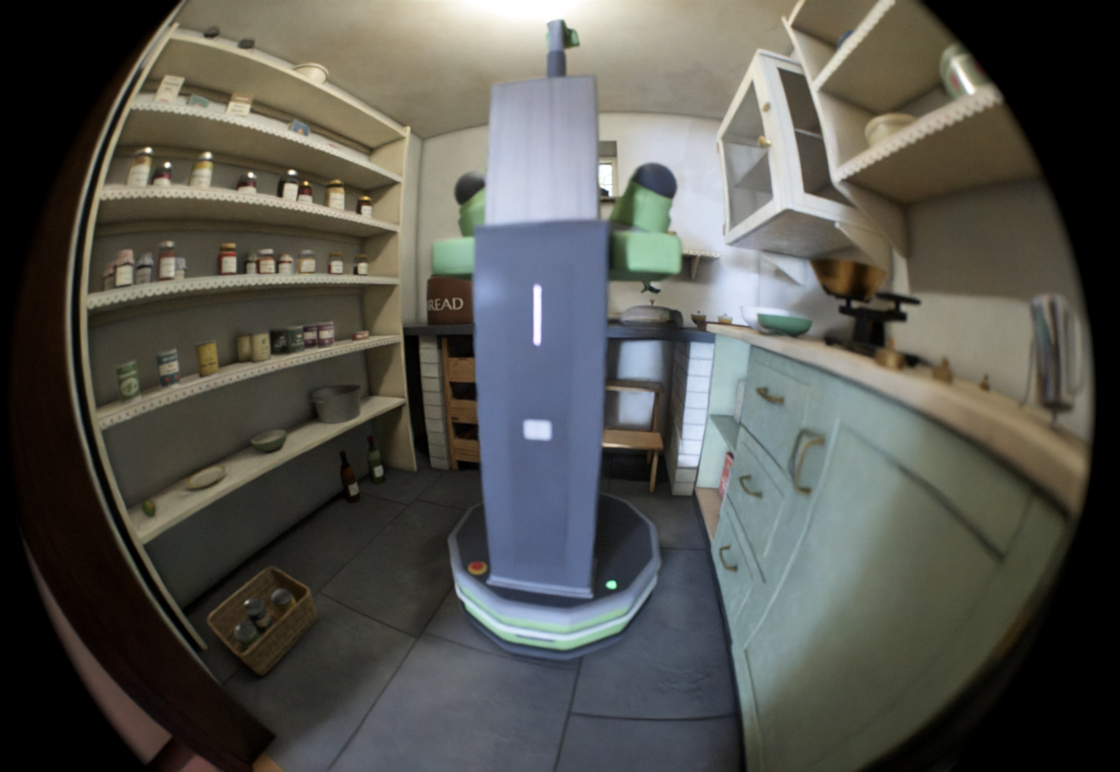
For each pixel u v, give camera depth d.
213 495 0.658
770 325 0.847
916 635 0.140
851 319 0.823
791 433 0.590
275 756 0.267
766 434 0.728
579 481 0.648
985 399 0.157
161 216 0.437
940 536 0.161
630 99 1.411
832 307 0.941
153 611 0.193
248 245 0.890
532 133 0.503
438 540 1.282
